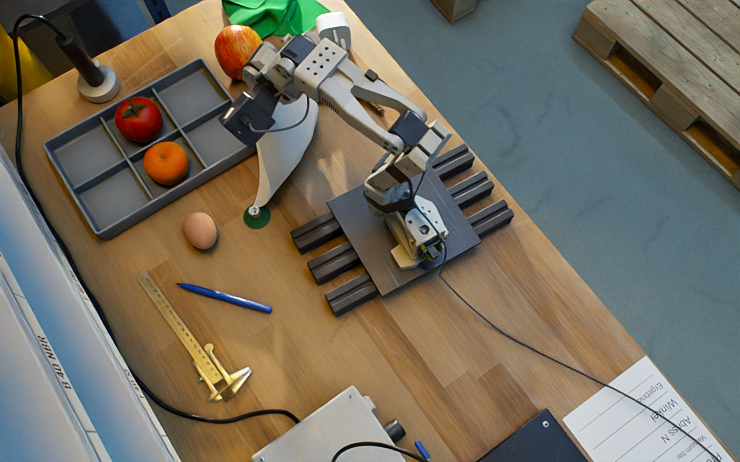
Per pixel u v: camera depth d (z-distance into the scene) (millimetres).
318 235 824
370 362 796
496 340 807
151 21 1377
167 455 497
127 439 498
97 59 955
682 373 1581
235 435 765
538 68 1899
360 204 833
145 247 849
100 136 904
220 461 754
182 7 1973
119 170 882
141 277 831
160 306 817
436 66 1900
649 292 1655
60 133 876
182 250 848
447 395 783
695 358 1594
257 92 634
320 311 819
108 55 958
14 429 367
